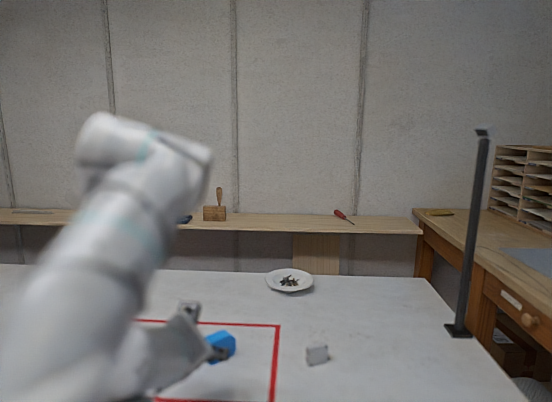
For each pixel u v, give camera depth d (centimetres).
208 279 139.6
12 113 185.7
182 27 172.1
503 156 168.2
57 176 192.0
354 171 181.4
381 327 107.6
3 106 185.1
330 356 94.0
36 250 202.4
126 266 32.8
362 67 170.4
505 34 165.4
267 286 134.2
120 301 30.9
